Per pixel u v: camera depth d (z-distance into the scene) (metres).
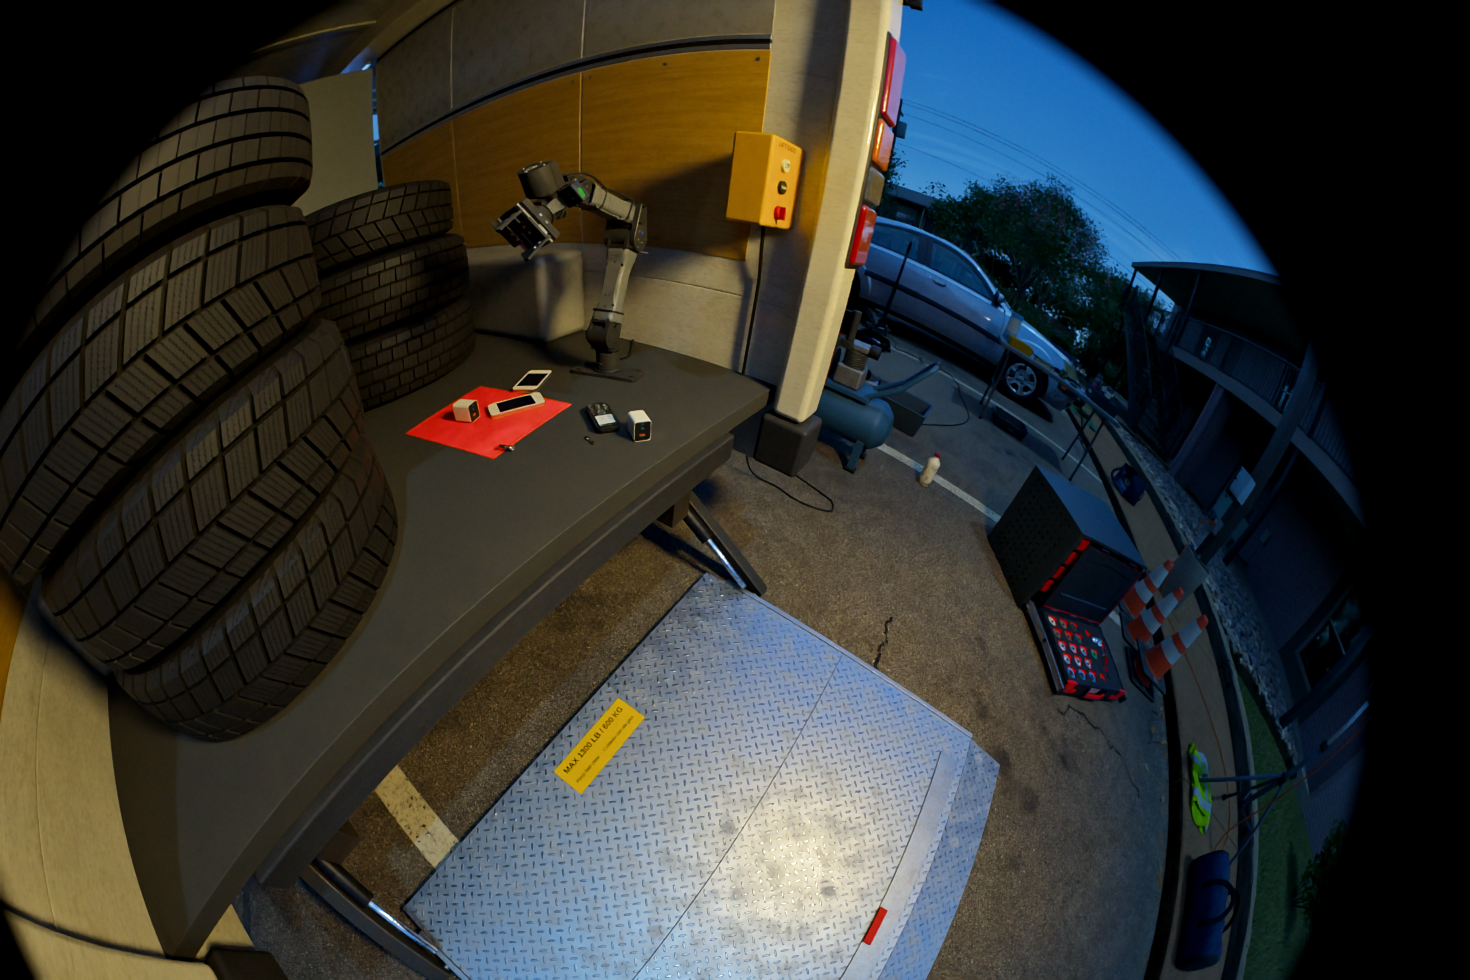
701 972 0.770
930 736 1.113
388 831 0.907
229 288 0.149
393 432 0.822
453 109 0.578
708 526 1.295
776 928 0.830
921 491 1.881
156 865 0.262
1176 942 0.503
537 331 1.090
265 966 0.351
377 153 1.722
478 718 1.108
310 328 0.320
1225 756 0.936
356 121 0.547
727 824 0.968
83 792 0.192
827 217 0.568
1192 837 0.741
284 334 0.255
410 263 0.662
